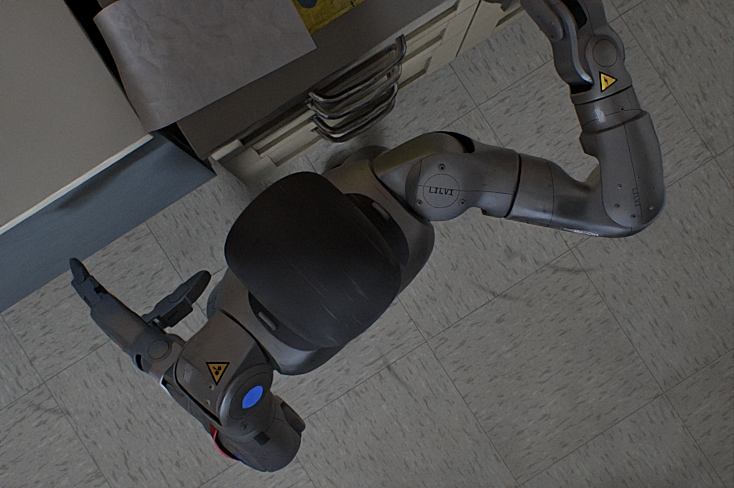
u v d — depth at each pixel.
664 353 2.348
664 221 2.355
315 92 1.550
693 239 2.354
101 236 2.122
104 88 1.438
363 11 1.451
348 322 1.049
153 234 2.354
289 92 1.448
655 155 1.249
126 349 1.575
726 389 2.346
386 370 2.347
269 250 1.038
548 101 2.361
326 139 2.007
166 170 1.897
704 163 2.358
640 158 1.243
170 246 2.353
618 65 1.236
